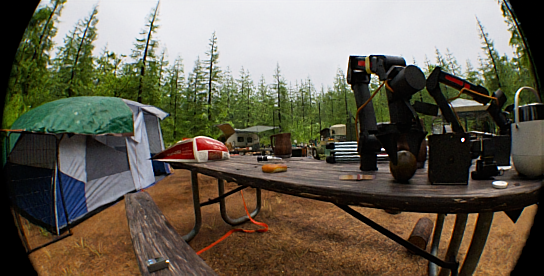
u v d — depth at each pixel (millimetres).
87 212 1281
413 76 292
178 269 446
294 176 541
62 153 1071
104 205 1661
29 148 795
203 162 1040
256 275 941
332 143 815
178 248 574
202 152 1018
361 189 343
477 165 245
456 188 232
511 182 138
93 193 1523
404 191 287
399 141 537
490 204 146
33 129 526
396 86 334
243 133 11293
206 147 1047
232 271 972
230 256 1149
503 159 241
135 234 611
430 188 272
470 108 4887
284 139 1204
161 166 4750
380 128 346
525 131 108
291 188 455
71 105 1292
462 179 240
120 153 2461
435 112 273
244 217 1770
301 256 1143
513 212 112
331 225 1616
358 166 670
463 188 220
